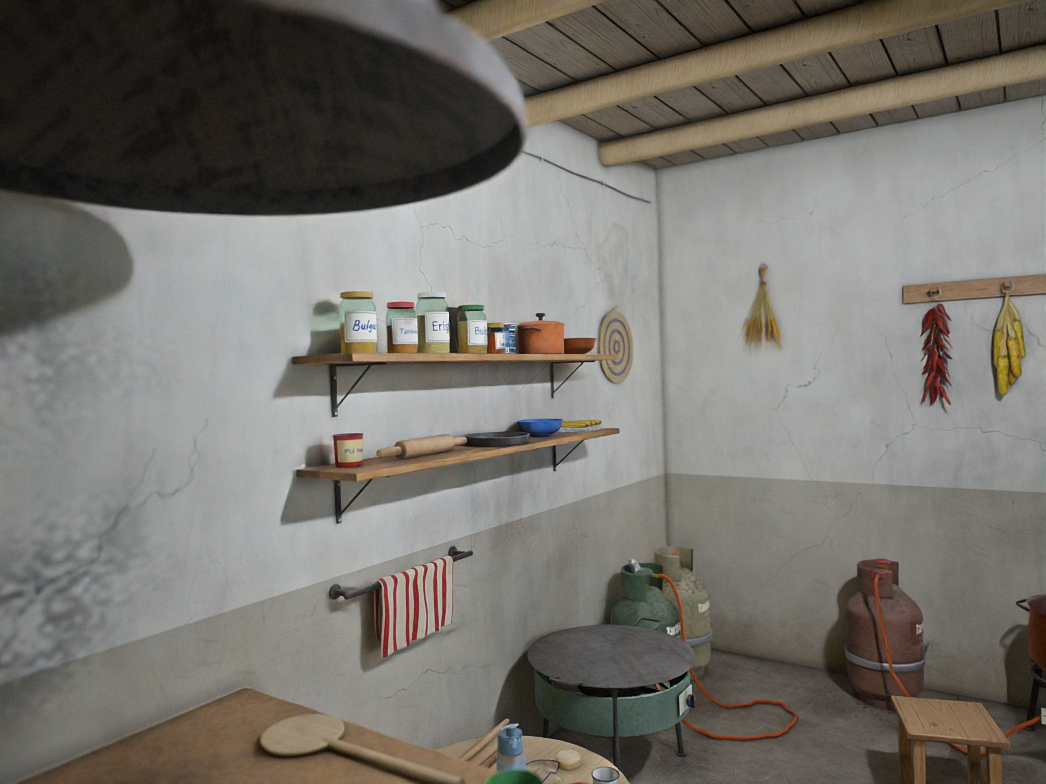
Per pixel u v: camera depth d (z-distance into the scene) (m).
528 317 2.943
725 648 3.854
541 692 2.594
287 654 1.973
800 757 2.786
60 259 1.527
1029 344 3.087
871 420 3.432
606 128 3.275
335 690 2.105
